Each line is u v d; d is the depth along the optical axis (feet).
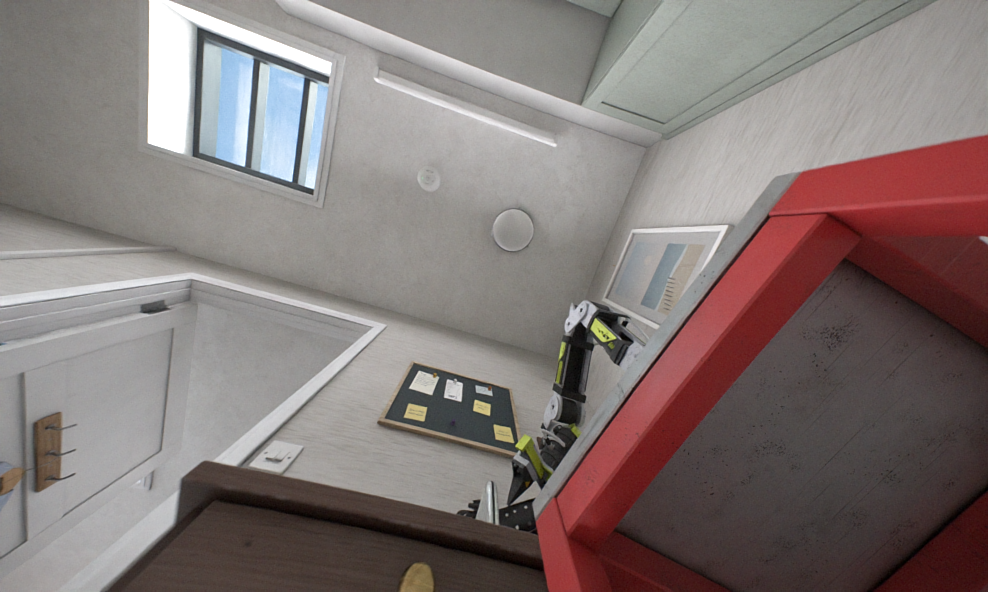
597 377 4.886
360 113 5.438
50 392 3.560
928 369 0.689
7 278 3.615
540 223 5.916
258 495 0.939
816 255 0.526
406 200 5.796
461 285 6.211
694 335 0.617
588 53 4.680
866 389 0.701
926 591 0.763
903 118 2.114
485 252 6.048
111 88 5.354
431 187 5.605
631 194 5.628
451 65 4.887
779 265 0.534
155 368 4.692
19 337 3.287
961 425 0.723
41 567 7.810
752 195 3.060
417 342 5.146
